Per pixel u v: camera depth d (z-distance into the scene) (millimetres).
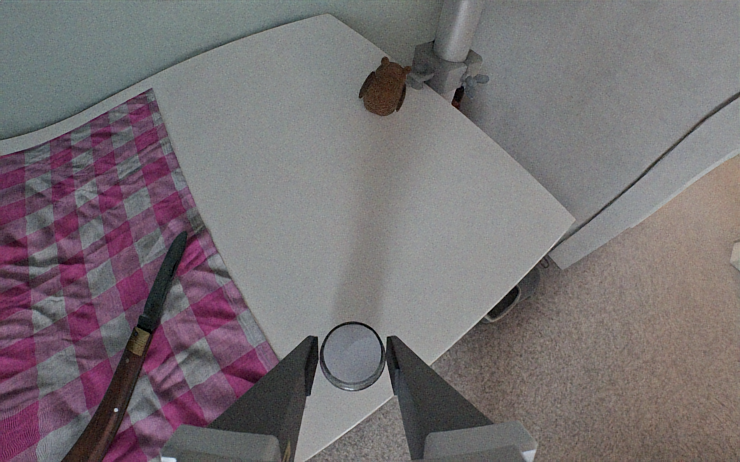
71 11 258
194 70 349
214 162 276
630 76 468
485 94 811
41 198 233
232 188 264
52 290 192
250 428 66
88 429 144
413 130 323
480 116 872
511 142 828
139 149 275
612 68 491
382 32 617
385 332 217
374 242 252
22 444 146
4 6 237
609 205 651
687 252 994
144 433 157
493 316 786
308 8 469
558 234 276
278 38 398
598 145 610
